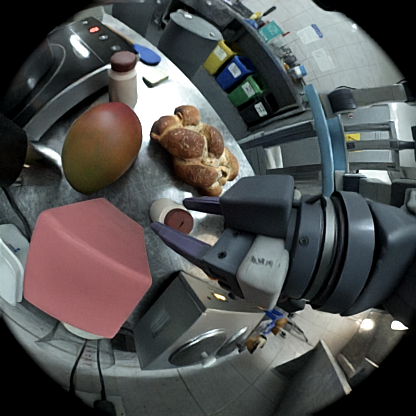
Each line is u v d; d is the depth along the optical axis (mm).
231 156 252
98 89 114
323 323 719
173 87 207
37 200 89
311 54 465
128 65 78
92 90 104
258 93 1069
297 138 550
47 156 74
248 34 624
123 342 153
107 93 135
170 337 134
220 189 267
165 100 205
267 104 1123
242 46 838
